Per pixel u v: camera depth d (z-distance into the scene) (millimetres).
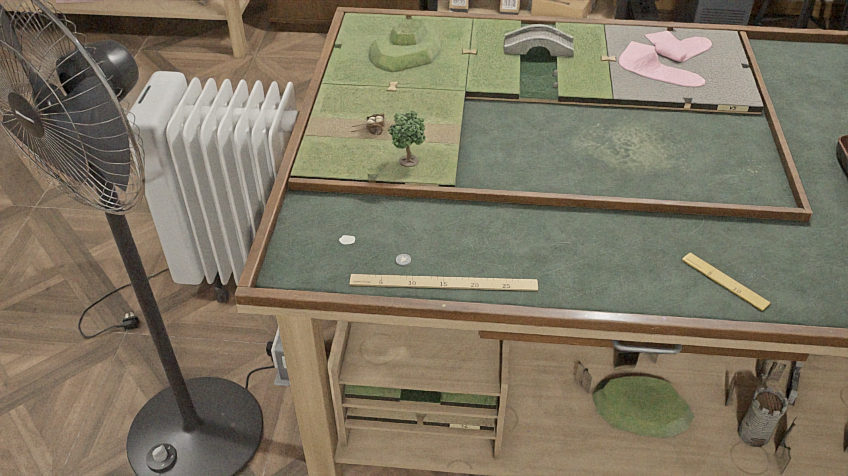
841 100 1656
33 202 2582
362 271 1310
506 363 1521
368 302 1232
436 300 1235
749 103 1614
